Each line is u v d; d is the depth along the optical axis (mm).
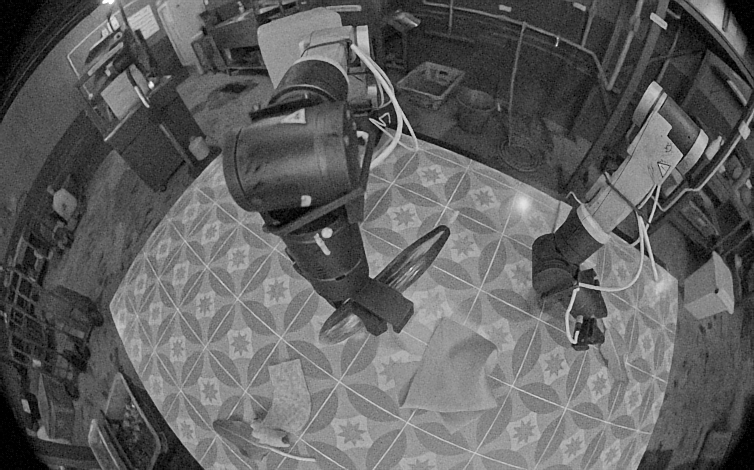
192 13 2237
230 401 372
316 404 376
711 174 477
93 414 688
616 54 958
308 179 119
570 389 339
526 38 1359
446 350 410
